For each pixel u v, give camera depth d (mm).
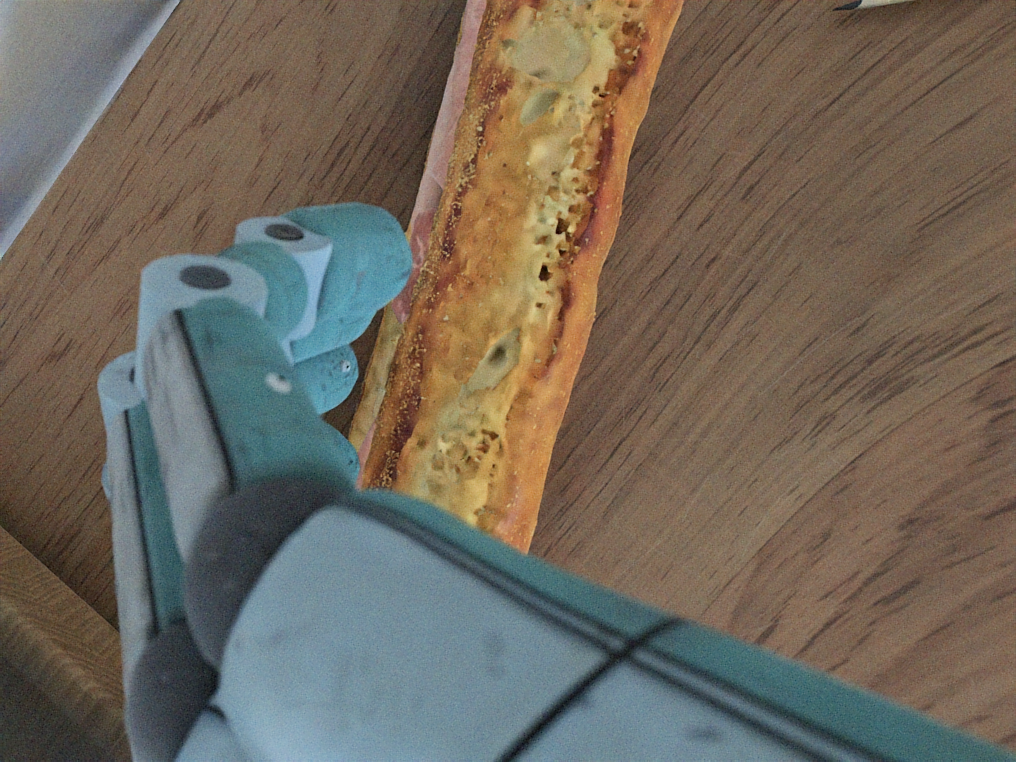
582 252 208
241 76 290
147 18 382
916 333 233
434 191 247
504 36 217
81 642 244
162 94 297
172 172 294
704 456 243
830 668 232
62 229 304
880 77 240
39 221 307
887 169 237
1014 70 235
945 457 230
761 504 238
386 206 273
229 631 54
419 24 274
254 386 70
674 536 243
